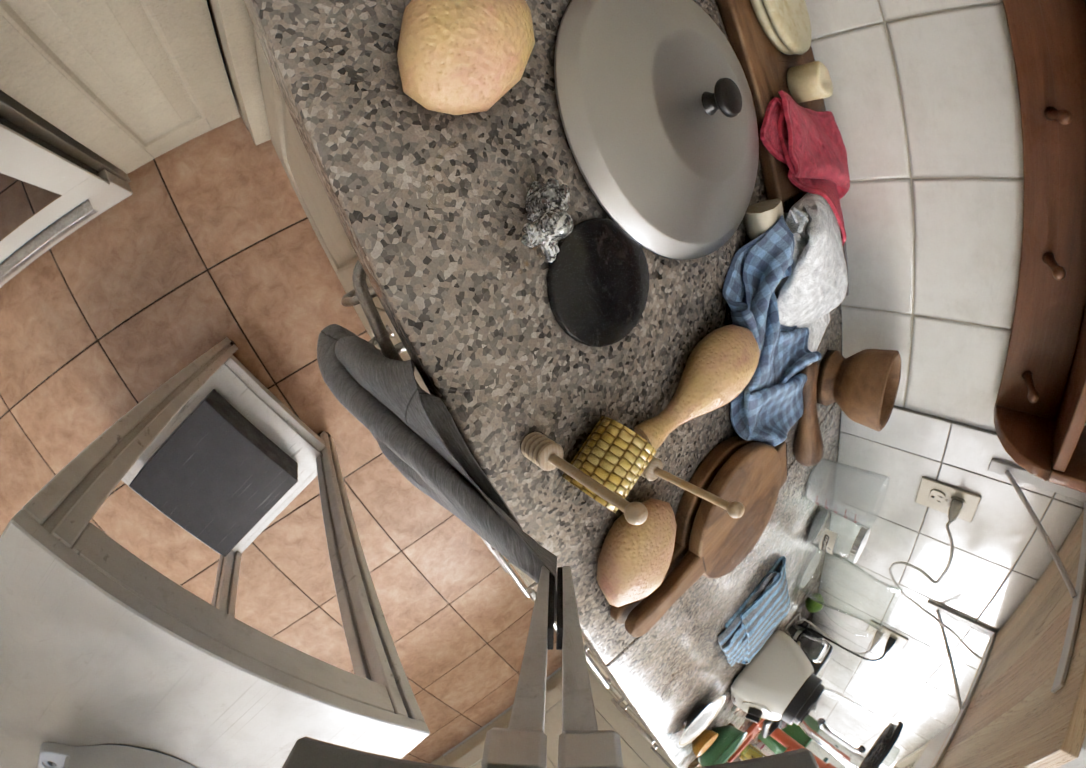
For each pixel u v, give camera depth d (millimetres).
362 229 200
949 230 371
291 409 978
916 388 509
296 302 935
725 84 239
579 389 300
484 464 270
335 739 259
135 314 727
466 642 1453
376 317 315
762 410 419
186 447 656
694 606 493
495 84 186
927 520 566
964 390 438
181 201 733
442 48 164
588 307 278
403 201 207
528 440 280
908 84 320
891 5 277
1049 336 293
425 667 1373
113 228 656
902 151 373
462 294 237
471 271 237
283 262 897
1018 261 308
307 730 244
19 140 249
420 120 201
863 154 418
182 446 652
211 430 680
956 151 316
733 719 874
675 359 352
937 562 570
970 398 433
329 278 966
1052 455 288
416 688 1372
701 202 290
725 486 374
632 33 226
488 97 191
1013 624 400
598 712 1493
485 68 177
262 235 856
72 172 398
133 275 707
